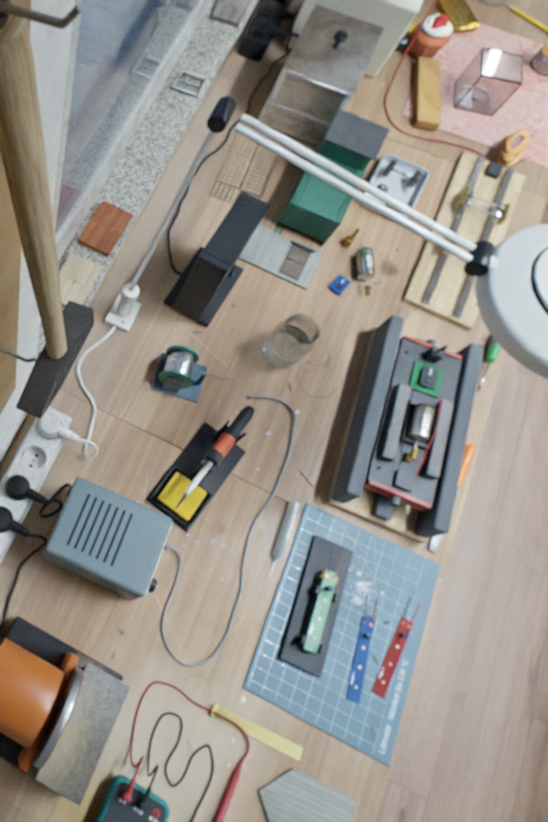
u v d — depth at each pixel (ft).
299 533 3.071
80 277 2.821
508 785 4.948
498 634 5.352
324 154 3.647
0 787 2.699
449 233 2.106
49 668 2.498
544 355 1.963
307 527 3.081
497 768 4.991
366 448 3.024
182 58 3.339
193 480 2.973
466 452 3.163
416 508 2.995
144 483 3.178
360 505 3.089
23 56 0.825
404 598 2.957
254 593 2.980
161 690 2.832
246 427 3.282
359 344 3.452
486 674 5.240
